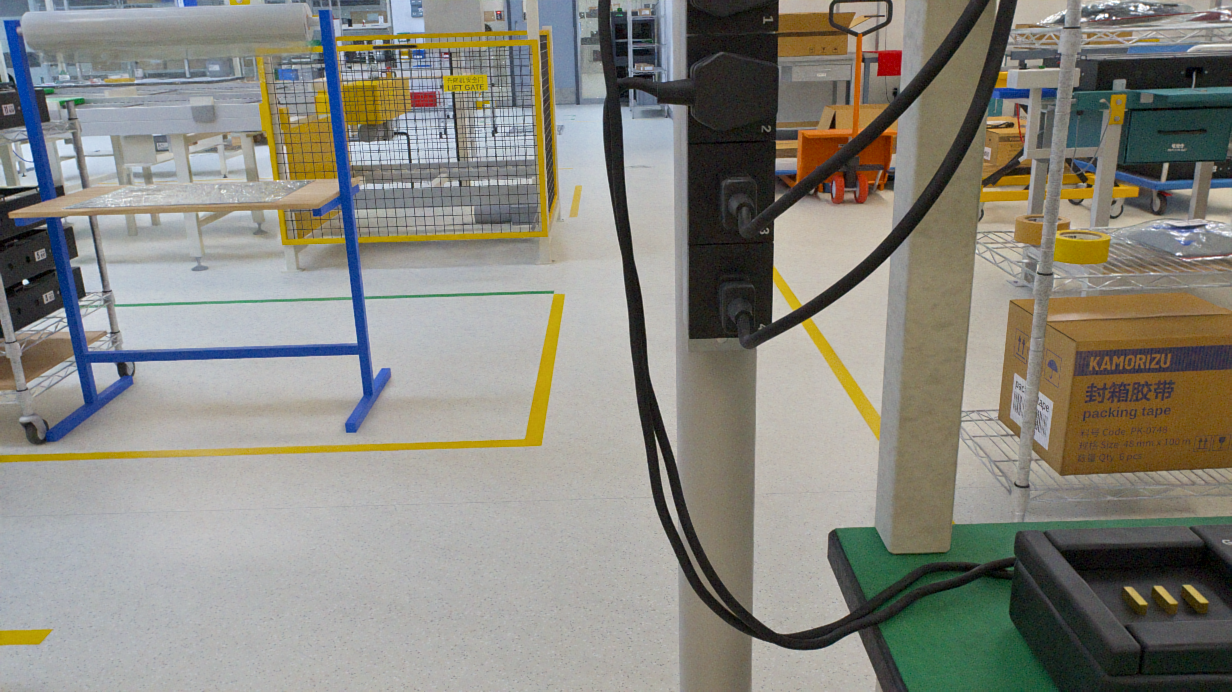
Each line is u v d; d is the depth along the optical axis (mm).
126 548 2202
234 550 2178
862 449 2586
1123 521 665
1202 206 4002
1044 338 1924
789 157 6836
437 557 2122
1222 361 1999
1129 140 3379
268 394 3127
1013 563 601
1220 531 531
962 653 533
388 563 2104
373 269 4750
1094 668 454
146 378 3313
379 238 4667
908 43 557
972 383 3025
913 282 574
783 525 2209
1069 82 1766
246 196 2754
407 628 1872
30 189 3044
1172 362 1995
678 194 565
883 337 3489
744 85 460
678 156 557
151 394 3160
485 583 2016
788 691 1661
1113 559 523
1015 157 5688
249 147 5541
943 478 614
